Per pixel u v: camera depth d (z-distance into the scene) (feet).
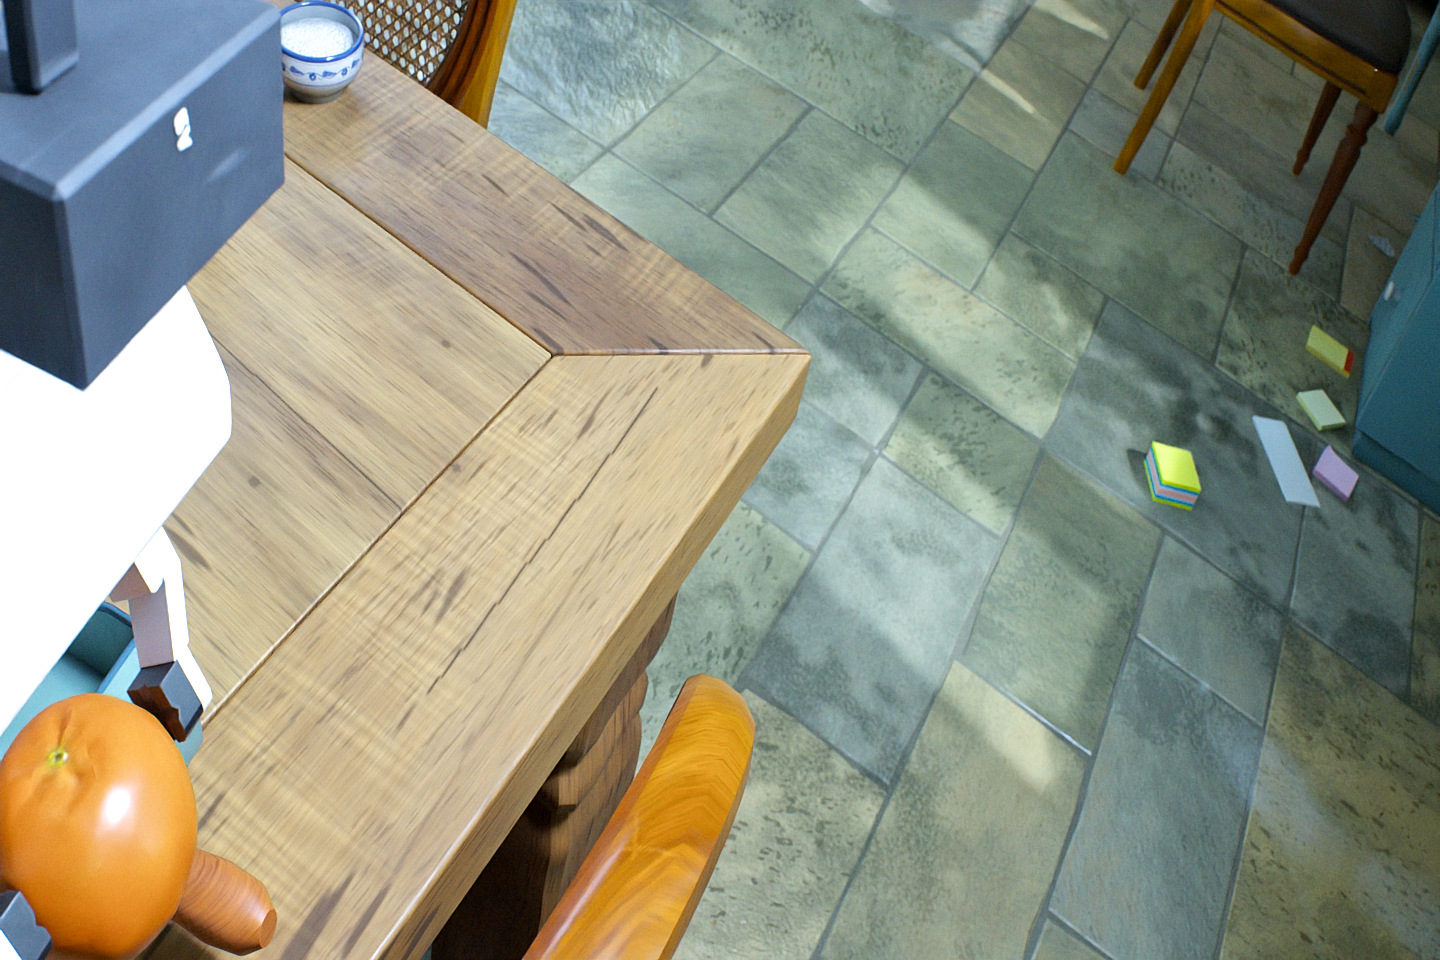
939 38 9.544
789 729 5.260
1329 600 6.494
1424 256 7.080
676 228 7.269
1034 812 5.247
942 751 5.352
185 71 0.679
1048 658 5.812
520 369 2.328
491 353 2.339
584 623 1.997
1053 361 7.265
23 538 1.001
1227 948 5.001
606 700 2.649
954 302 7.409
